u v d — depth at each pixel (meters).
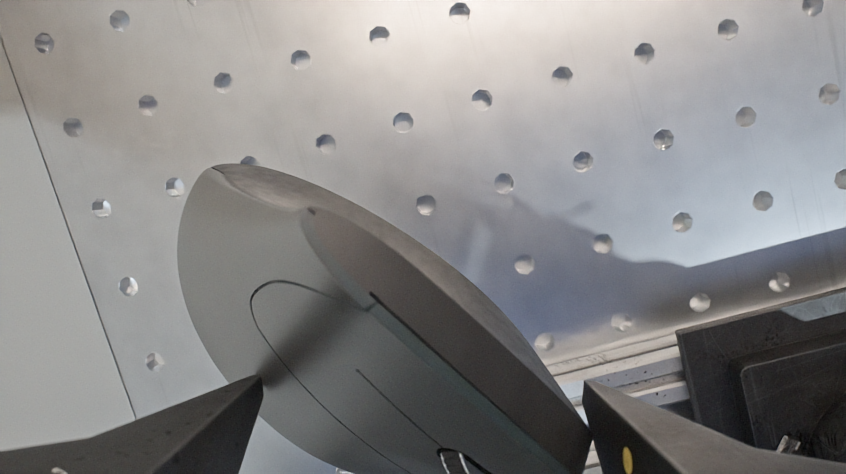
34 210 0.336
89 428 0.333
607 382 0.332
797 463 0.088
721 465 0.087
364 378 0.107
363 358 0.101
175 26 0.343
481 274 0.357
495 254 0.355
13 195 0.323
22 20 0.345
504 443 0.100
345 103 0.346
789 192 0.345
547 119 0.343
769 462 0.088
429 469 0.125
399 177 0.351
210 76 0.346
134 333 0.369
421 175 0.350
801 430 0.311
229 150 0.352
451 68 0.341
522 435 0.098
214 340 0.142
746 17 0.332
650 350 0.347
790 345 0.317
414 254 0.145
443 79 0.342
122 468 0.082
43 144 0.355
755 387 0.308
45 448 0.089
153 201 0.357
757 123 0.340
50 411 0.308
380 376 0.102
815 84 0.336
